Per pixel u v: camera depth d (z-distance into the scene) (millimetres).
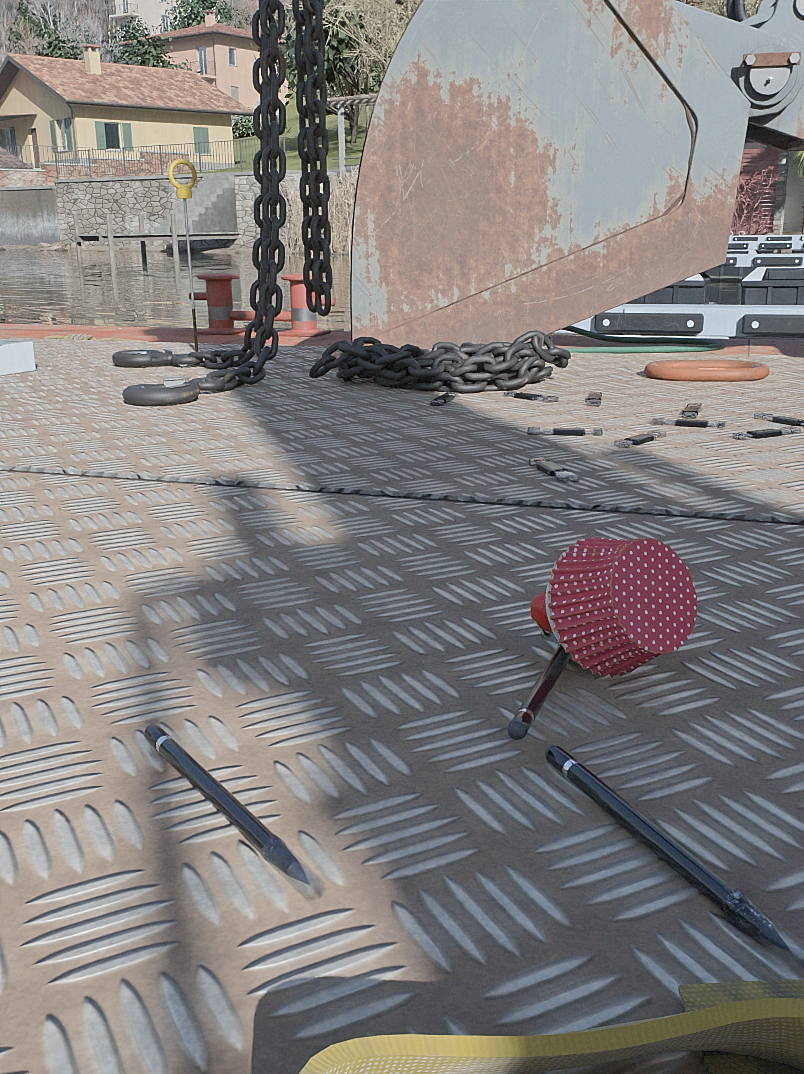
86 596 651
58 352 1892
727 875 369
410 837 393
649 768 440
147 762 450
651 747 457
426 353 1457
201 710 497
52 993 316
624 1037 256
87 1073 287
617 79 1827
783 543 740
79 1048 295
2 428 1191
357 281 1979
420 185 1917
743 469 958
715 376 1463
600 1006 308
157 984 319
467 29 1836
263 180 1538
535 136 1869
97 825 403
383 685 521
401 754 454
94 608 631
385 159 1912
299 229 32030
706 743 461
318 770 441
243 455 1041
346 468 981
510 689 515
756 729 473
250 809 413
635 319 4455
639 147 1852
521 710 457
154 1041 297
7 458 1038
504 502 871
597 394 1339
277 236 1476
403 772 439
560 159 1874
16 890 365
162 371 1638
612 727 476
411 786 428
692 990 309
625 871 371
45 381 1545
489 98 1862
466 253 1939
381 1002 311
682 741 462
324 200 1490
